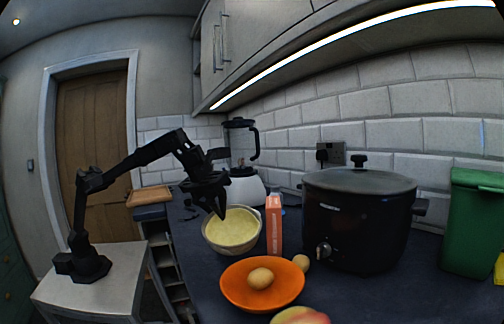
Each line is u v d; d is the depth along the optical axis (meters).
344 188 0.301
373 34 0.322
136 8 0.922
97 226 1.246
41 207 0.797
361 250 0.279
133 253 0.627
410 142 0.403
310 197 0.378
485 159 0.178
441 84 0.267
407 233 0.263
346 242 0.300
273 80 0.792
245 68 0.578
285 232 0.542
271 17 0.407
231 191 0.754
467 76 0.179
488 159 0.168
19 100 0.547
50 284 0.275
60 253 0.417
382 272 0.278
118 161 1.331
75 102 1.045
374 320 0.173
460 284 0.128
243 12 0.527
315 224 0.366
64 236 0.946
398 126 0.431
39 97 0.698
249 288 0.301
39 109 0.712
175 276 0.933
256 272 0.288
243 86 0.832
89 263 0.422
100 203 1.255
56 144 0.981
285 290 0.282
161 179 1.352
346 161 0.635
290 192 0.955
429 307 0.136
